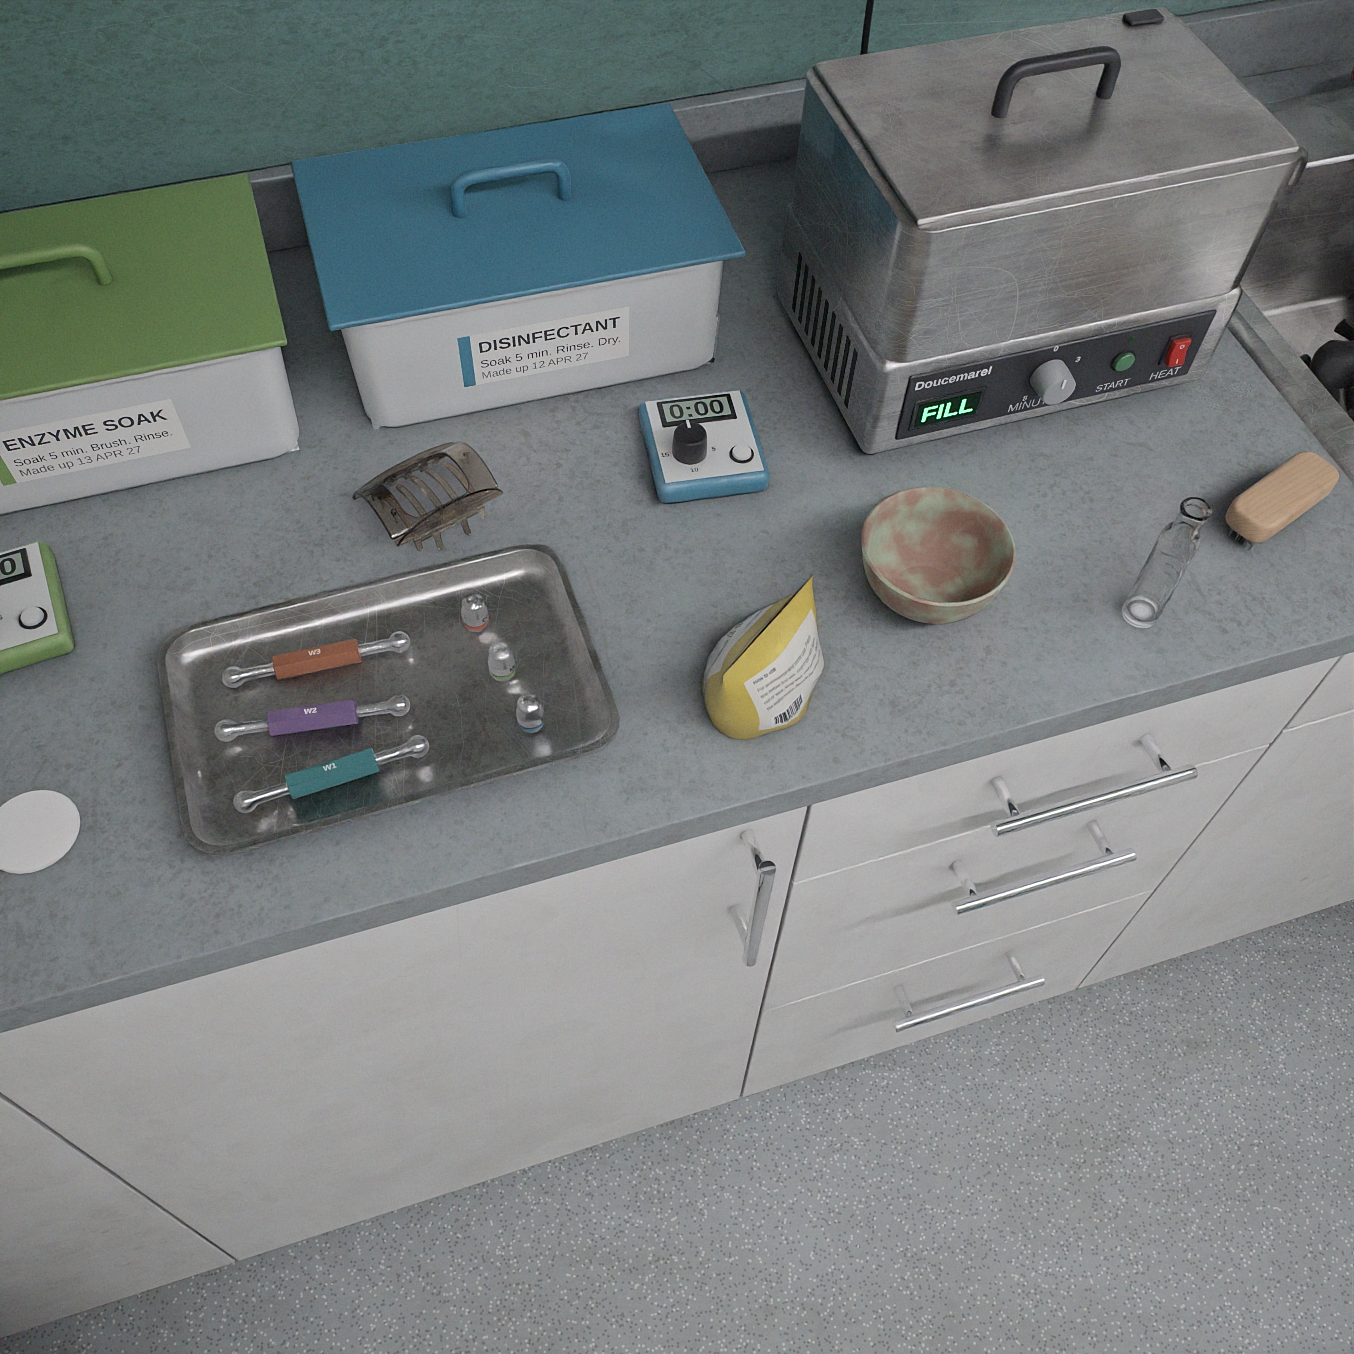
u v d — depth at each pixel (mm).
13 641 856
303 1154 1184
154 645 887
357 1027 982
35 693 863
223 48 979
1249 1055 1664
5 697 861
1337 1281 1517
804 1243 1526
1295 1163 1590
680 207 974
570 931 961
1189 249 905
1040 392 952
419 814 821
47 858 793
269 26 976
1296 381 1056
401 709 845
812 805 915
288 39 989
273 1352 1449
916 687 883
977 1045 1662
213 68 989
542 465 988
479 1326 1468
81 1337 1452
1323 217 1279
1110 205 847
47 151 1000
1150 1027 1681
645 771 842
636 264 937
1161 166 854
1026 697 881
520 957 971
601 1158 1573
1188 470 1001
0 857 793
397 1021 997
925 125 872
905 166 847
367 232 949
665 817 824
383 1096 1125
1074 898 1290
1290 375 1059
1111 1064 1653
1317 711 1078
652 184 989
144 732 849
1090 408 1036
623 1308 1482
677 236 955
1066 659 900
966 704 877
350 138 1069
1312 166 1223
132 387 884
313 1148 1179
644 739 855
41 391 856
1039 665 896
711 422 983
